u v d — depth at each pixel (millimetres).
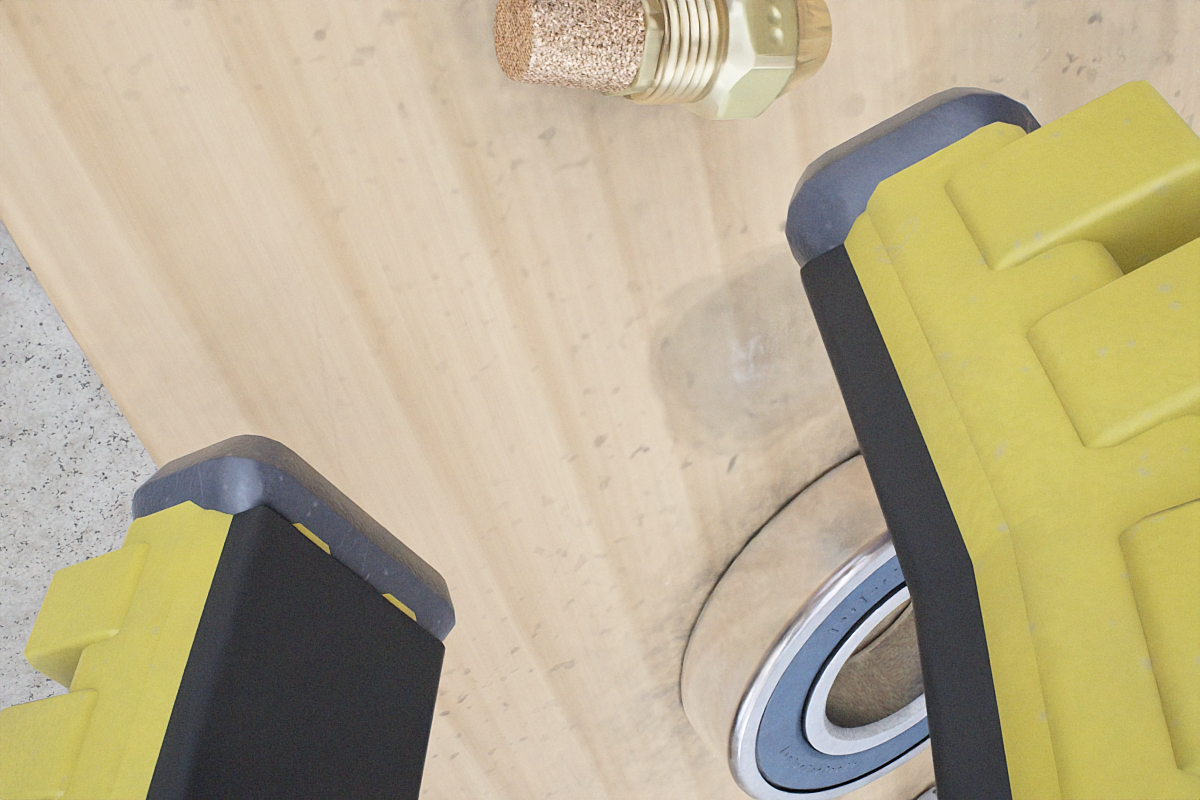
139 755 62
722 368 159
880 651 217
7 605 1167
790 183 146
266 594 70
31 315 1016
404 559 83
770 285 154
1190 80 176
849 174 58
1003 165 52
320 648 73
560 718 185
